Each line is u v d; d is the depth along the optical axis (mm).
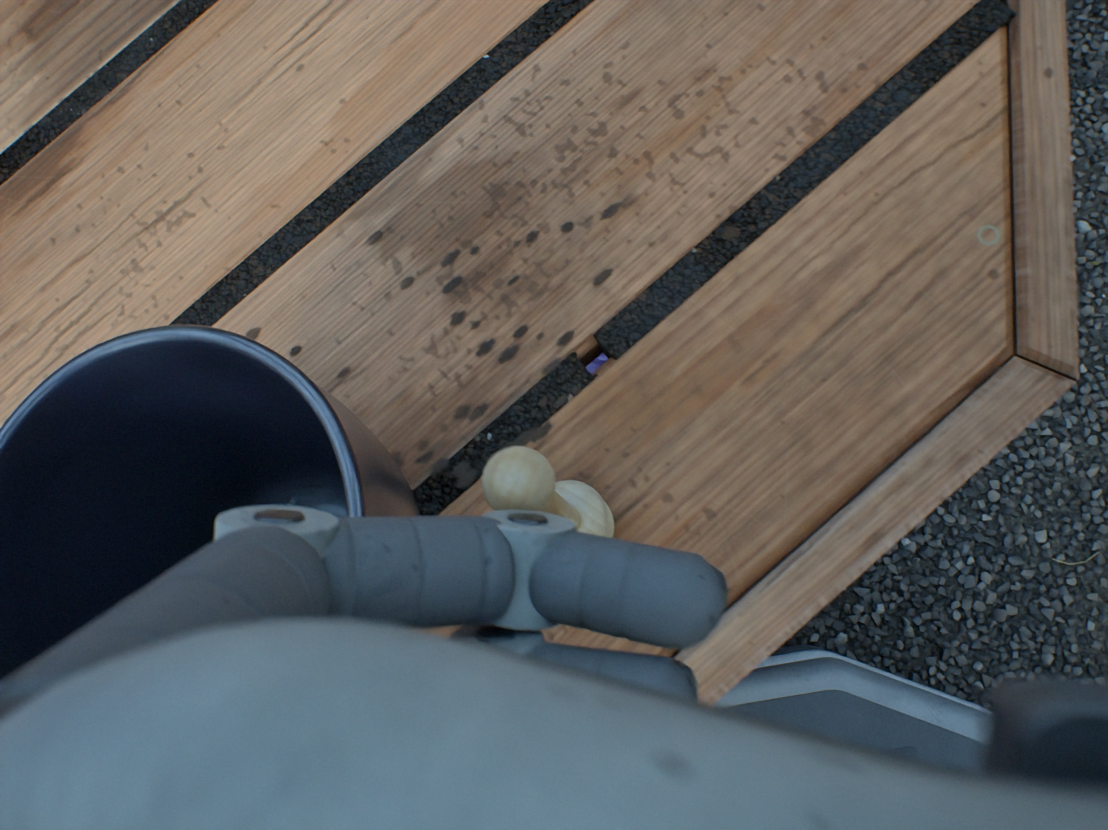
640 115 271
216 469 234
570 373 259
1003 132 255
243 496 247
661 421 252
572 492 225
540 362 260
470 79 282
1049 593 969
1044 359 241
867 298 250
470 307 266
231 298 279
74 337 284
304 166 284
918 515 238
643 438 252
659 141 268
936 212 252
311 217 281
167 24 303
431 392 263
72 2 311
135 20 305
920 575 995
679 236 262
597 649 124
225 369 190
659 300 259
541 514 138
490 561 123
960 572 989
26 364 284
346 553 115
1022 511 993
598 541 127
